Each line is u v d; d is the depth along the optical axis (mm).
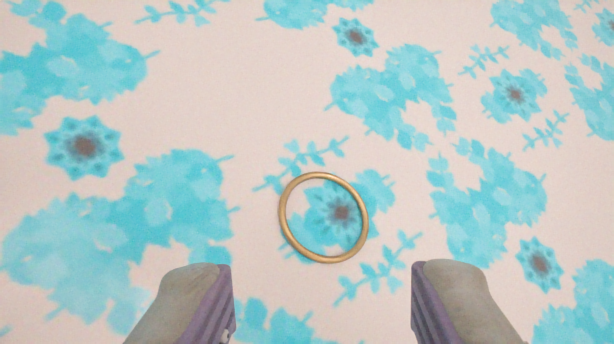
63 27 141
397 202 155
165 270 120
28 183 118
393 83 180
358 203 148
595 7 262
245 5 171
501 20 225
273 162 146
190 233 127
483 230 163
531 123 198
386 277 142
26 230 113
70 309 109
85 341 107
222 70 154
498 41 216
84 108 132
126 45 146
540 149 193
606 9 266
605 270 175
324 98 164
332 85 168
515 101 201
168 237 124
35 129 124
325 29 180
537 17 237
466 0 222
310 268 134
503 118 193
